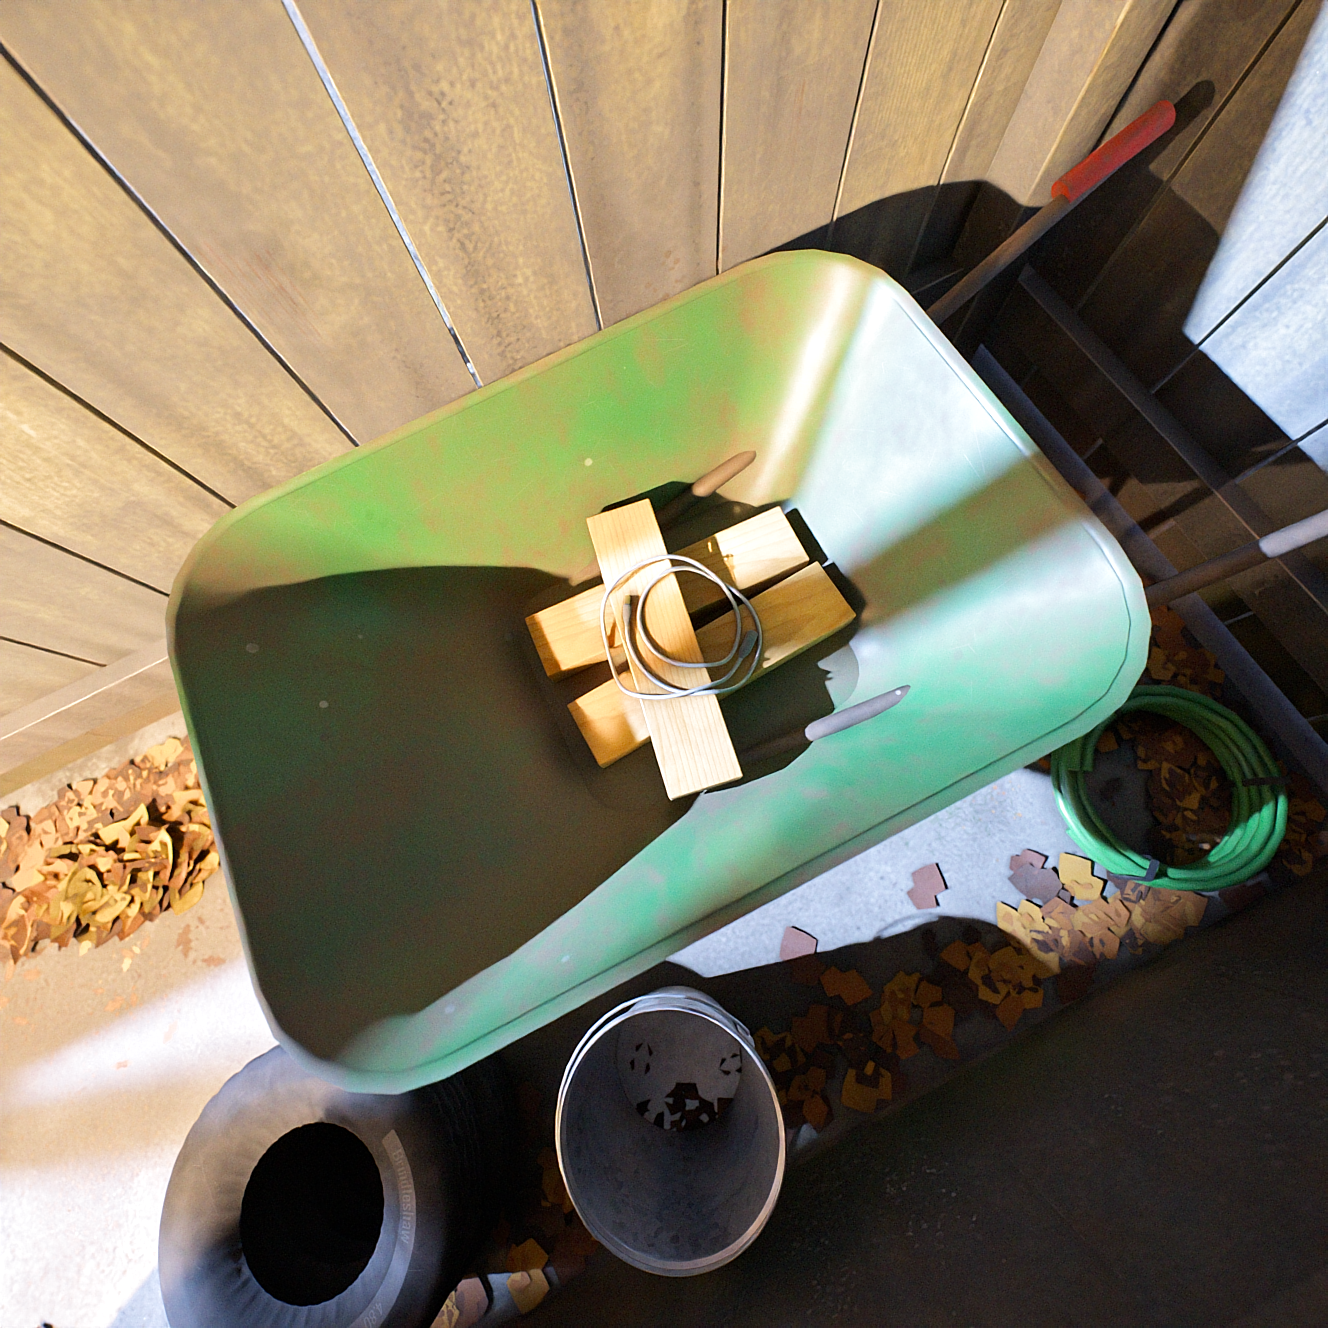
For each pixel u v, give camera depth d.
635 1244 0.706
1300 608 0.890
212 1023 1.038
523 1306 0.887
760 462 0.829
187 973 1.065
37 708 0.968
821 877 1.016
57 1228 0.973
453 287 0.695
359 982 0.533
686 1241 0.717
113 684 0.970
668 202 0.726
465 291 0.706
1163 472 0.985
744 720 0.769
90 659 0.950
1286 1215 0.496
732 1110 0.913
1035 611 0.601
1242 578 0.947
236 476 0.781
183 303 0.585
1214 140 0.764
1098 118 0.808
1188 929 0.948
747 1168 0.774
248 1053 1.020
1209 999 0.788
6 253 0.496
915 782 0.532
